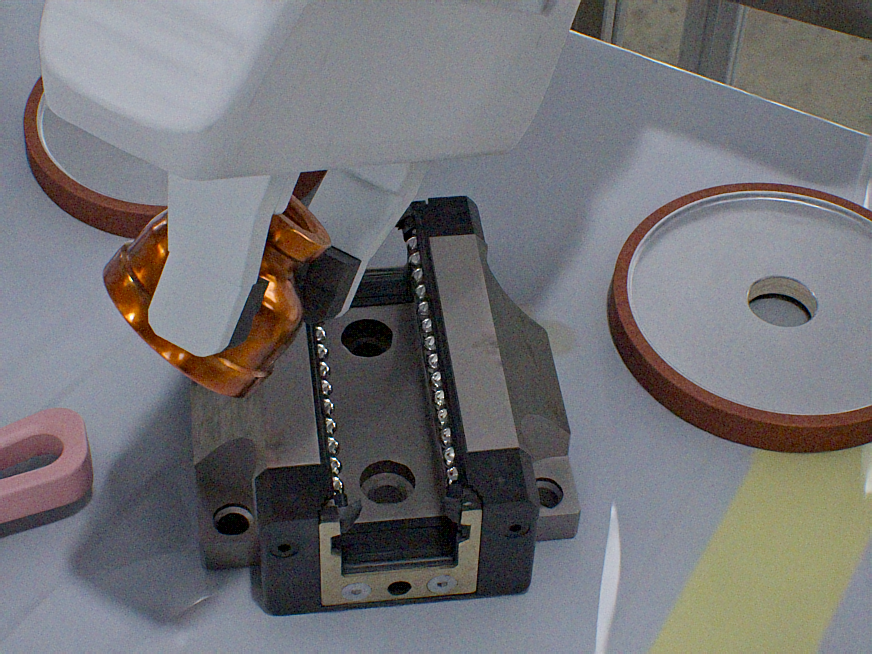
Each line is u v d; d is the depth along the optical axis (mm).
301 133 327
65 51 297
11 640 445
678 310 517
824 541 473
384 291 512
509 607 456
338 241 426
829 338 511
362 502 459
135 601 454
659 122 590
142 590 457
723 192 549
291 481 431
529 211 558
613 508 479
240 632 449
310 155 337
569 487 469
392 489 473
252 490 439
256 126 306
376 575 445
